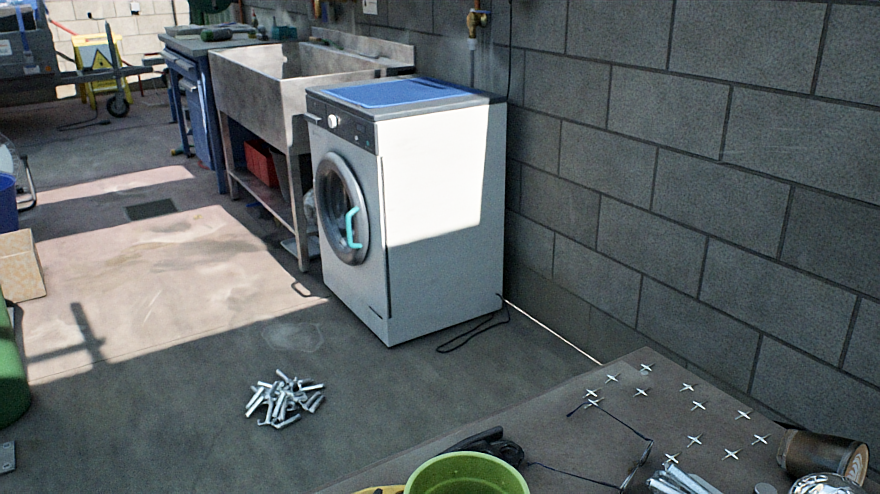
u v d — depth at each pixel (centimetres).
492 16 229.5
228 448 186.9
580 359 224.5
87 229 344.9
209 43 379.3
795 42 139.9
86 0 667.4
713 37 156.8
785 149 147.6
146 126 561.9
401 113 202.2
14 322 255.5
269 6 432.8
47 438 191.8
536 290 244.4
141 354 233.0
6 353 192.6
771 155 150.9
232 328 248.4
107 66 639.7
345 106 215.2
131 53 706.6
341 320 252.3
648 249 191.1
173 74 449.3
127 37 699.2
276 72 371.3
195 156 470.3
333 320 252.5
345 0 316.1
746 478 75.9
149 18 704.1
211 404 205.8
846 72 132.2
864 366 142.7
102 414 201.9
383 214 211.4
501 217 238.5
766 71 147.2
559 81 207.6
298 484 173.5
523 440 83.1
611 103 190.6
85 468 180.0
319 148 246.1
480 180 227.5
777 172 150.5
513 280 256.2
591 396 91.0
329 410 202.1
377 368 222.3
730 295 169.7
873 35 126.1
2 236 283.7
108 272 295.9
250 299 269.5
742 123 155.5
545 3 204.8
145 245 323.3
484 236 237.3
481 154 223.9
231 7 509.8
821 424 154.9
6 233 284.2
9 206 313.3
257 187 343.2
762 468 77.3
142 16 699.9
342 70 327.7
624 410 88.0
